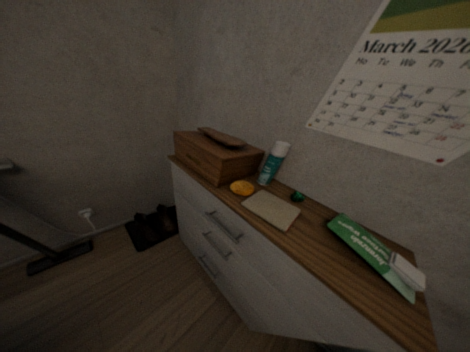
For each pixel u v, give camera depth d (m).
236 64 0.480
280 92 0.418
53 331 0.648
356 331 0.249
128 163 0.878
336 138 0.367
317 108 0.368
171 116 0.860
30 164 0.610
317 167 0.427
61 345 0.620
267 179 0.470
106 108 0.649
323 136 0.385
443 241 0.306
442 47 0.224
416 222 0.323
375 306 0.223
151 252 1.024
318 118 0.375
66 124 0.601
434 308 0.362
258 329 0.628
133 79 0.644
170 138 0.950
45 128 0.571
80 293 0.772
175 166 0.558
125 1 0.499
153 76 0.682
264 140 0.519
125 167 0.882
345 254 0.300
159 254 1.023
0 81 0.448
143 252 1.014
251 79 0.464
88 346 0.630
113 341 0.654
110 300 0.770
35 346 0.606
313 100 0.369
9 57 0.433
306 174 0.459
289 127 0.439
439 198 0.286
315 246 0.303
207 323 0.762
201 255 0.833
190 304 0.817
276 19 0.357
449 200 0.279
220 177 0.394
